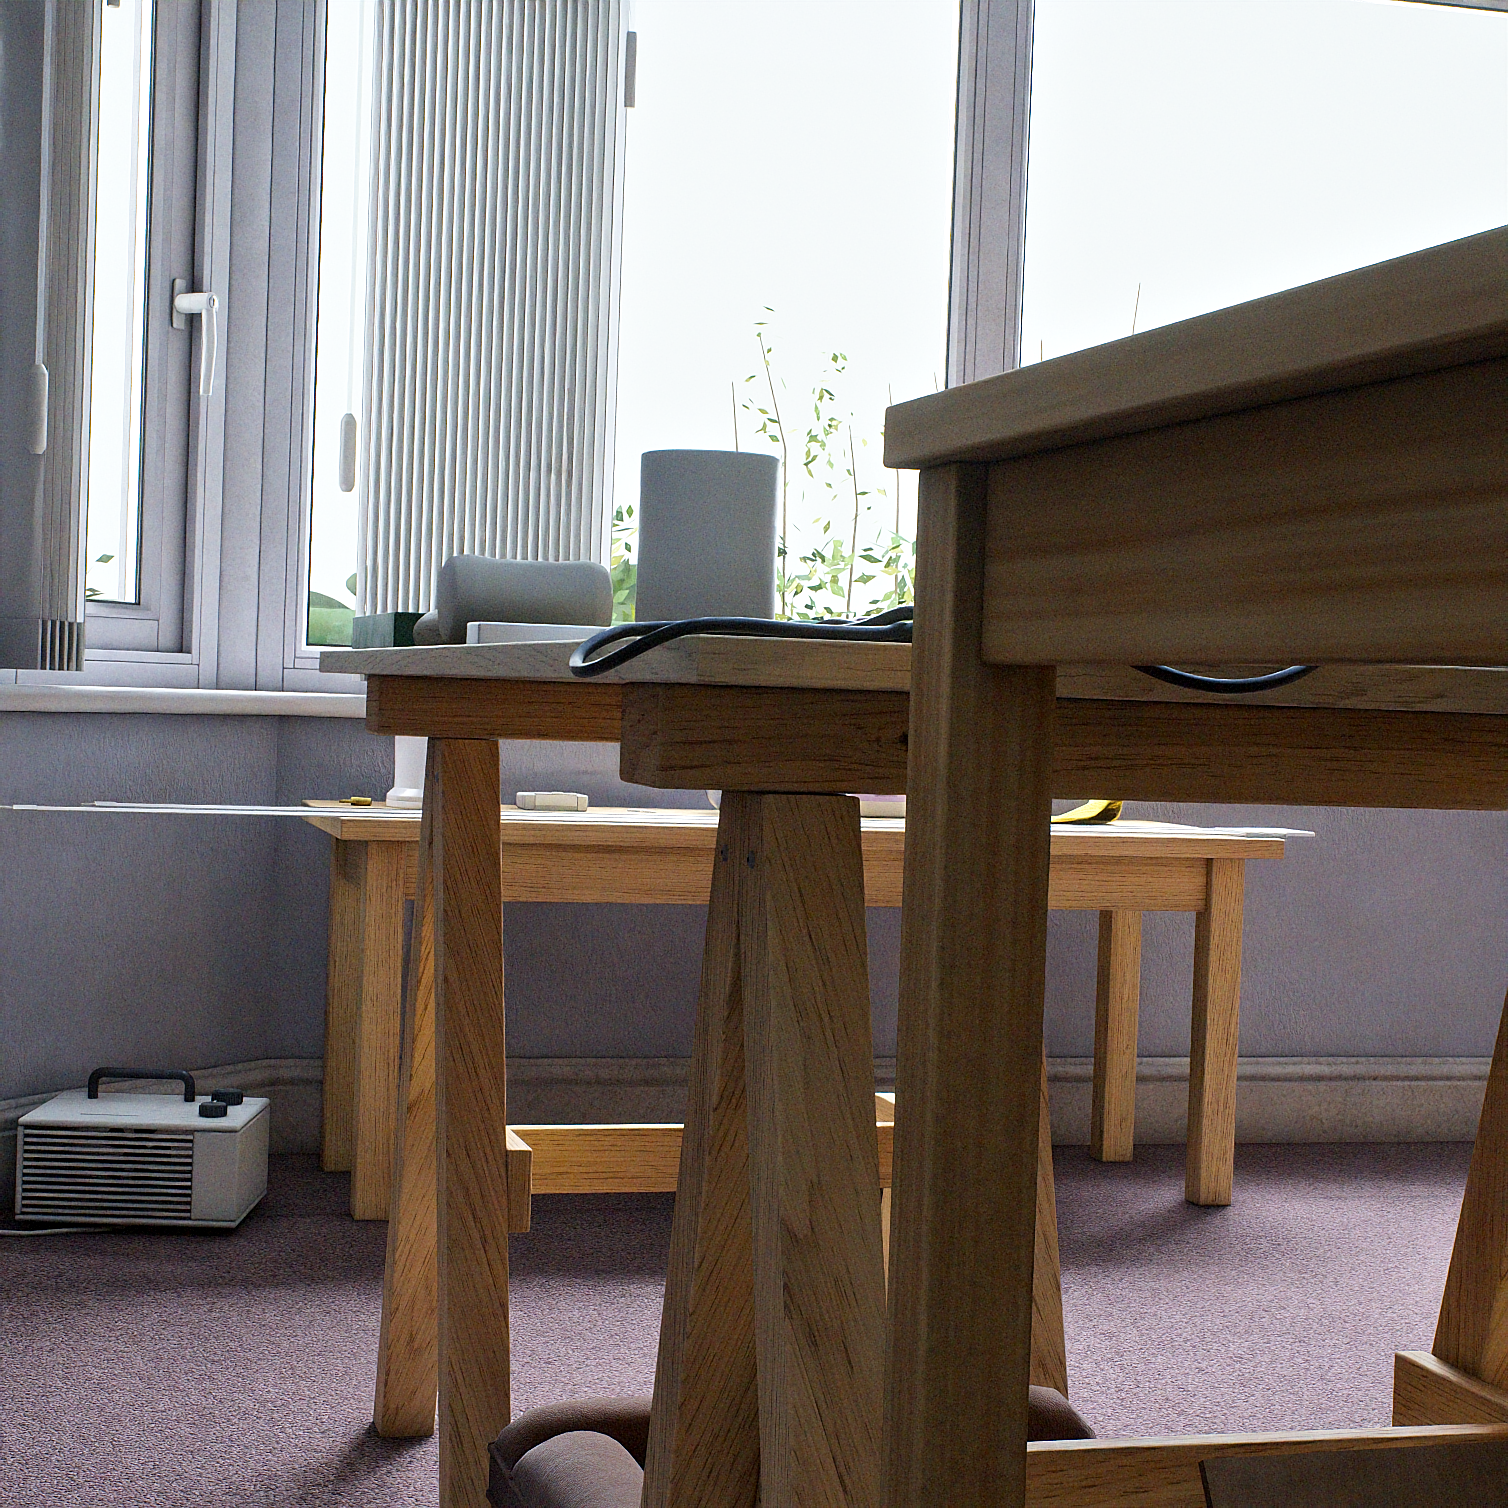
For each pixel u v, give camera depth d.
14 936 3.075
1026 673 0.910
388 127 3.476
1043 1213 2.026
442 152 3.488
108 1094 3.106
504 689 2.004
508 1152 1.924
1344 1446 1.260
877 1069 3.683
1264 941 3.851
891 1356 0.938
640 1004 3.605
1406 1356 1.407
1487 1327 1.363
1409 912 3.912
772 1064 1.120
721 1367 1.254
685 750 1.136
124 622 3.411
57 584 3.076
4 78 3.076
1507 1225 1.348
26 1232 2.905
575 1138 2.057
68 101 3.066
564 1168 2.055
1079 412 0.771
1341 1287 2.895
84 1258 2.811
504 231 3.510
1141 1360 2.539
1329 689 1.056
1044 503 0.852
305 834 3.477
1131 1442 1.239
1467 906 3.938
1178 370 0.706
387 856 3.046
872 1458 1.086
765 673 0.994
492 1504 1.814
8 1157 3.057
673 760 1.135
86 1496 2.007
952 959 0.906
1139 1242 3.095
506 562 1.647
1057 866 3.282
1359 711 1.221
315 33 3.568
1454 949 3.934
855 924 1.142
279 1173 3.326
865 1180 1.115
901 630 1.036
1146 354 0.727
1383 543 0.641
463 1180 1.914
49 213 3.043
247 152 3.532
